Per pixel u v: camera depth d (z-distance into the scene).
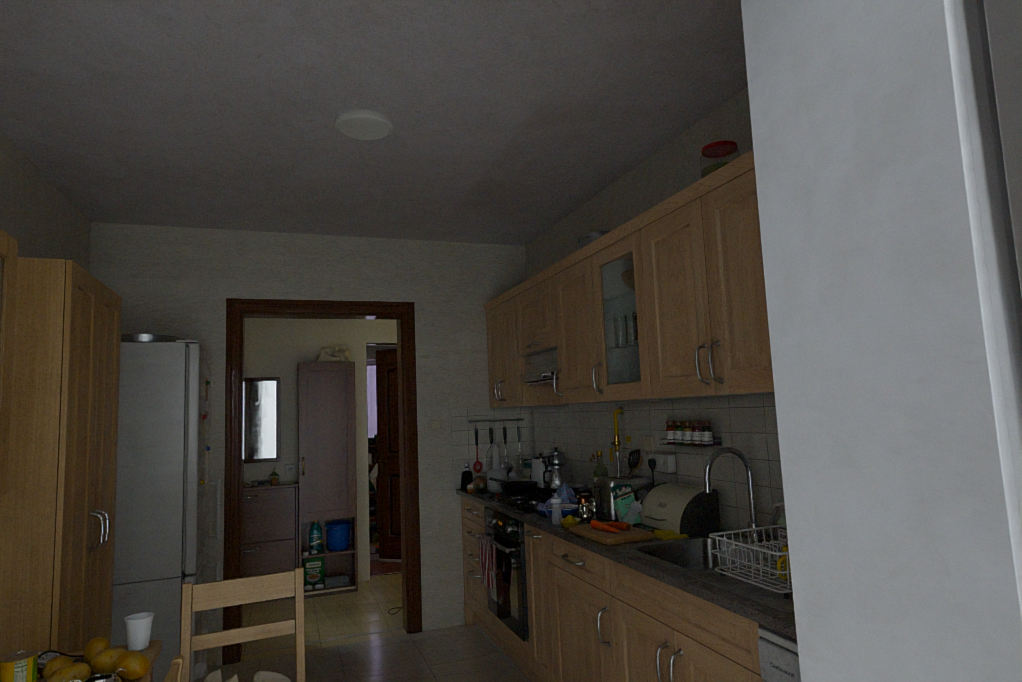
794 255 0.884
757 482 2.428
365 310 4.283
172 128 2.645
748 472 2.323
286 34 2.033
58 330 2.107
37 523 2.027
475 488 4.099
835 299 0.819
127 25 1.959
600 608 2.440
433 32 2.053
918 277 0.713
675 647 1.973
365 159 3.040
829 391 0.828
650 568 2.050
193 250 3.975
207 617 3.644
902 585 0.733
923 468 0.708
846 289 0.803
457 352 4.484
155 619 3.073
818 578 0.847
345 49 2.128
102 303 2.500
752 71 0.963
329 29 2.016
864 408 0.779
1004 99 0.633
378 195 3.543
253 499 5.065
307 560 5.265
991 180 0.661
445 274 4.523
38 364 2.078
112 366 2.648
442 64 2.243
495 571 3.452
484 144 2.926
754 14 0.960
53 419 2.074
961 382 0.669
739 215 2.036
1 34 1.983
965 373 0.665
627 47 2.187
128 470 3.107
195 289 3.953
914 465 0.718
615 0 1.932
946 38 0.684
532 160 3.138
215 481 3.864
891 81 0.745
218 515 3.701
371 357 8.401
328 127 2.691
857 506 0.789
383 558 6.217
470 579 4.139
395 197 3.587
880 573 0.760
